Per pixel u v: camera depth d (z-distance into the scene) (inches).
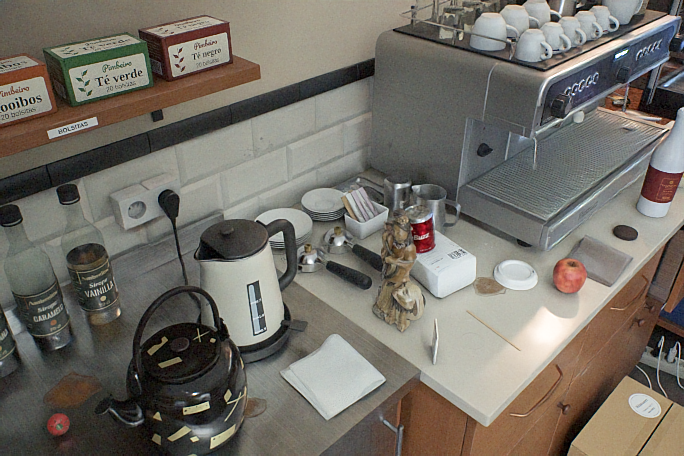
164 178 47.72
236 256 38.37
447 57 51.97
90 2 39.46
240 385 34.71
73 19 39.13
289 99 55.20
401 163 60.87
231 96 50.73
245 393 35.68
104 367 41.67
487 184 56.91
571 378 58.29
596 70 52.52
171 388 32.39
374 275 51.96
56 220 43.96
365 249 52.22
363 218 56.99
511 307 48.51
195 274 50.45
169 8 43.56
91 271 42.28
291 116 56.62
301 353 42.84
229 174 54.11
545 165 60.19
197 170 51.31
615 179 58.21
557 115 47.71
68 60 32.30
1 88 30.45
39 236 43.53
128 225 46.12
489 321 47.11
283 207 61.02
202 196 52.88
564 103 47.03
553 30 50.02
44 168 41.56
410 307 44.74
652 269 64.86
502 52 51.01
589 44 53.00
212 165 52.26
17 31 37.07
